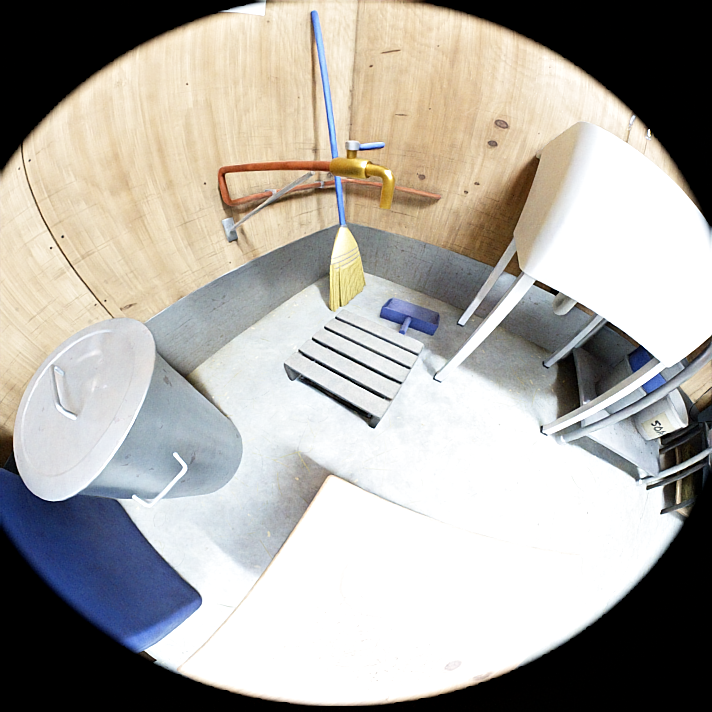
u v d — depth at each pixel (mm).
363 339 739
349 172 293
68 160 137
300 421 661
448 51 233
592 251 238
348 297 1032
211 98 269
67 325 316
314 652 68
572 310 714
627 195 129
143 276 447
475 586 109
